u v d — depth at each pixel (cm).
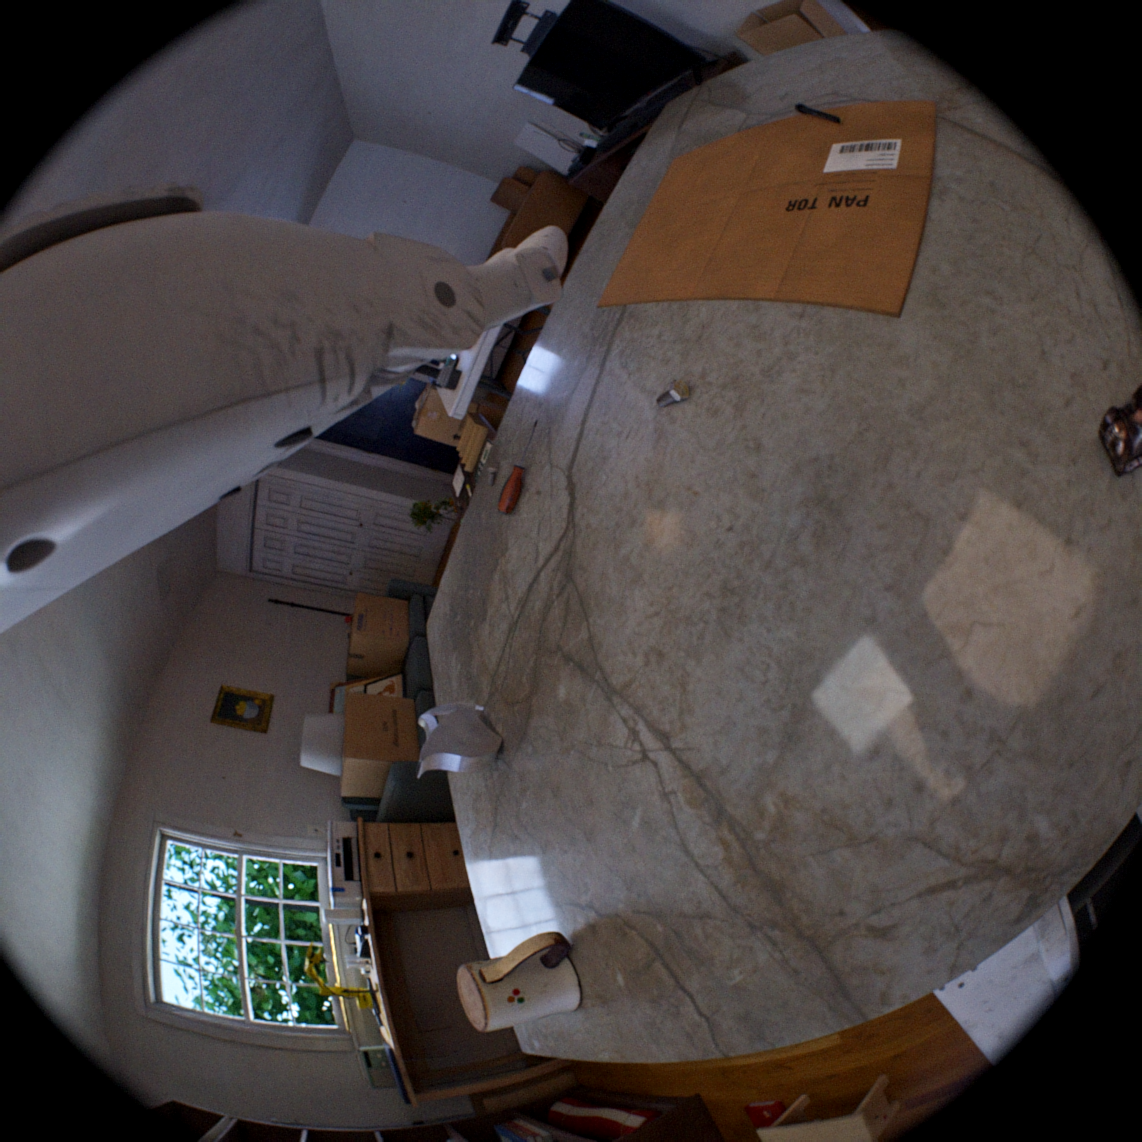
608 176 141.8
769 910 14.6
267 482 301.9
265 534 327.7
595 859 27.7
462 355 133.1
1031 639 7.3
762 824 17.1
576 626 37.4
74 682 96.3
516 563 52.7
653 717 26.5
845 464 16.9
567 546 41.7
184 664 228.1
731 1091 37.3
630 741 27.9
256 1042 62.3
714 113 25.6
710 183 26.8
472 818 50.6
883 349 14.3
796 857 14.7
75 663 98.3
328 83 81.8
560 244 7.1
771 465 21.4
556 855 32.3
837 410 17.3
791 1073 30.2
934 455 12.2
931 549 12.4
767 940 13.7
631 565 32.0
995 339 7.8
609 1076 71.4
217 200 91.9
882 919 9.2
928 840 9.2
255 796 188.6
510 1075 78.8
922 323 11.7
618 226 45.3
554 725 37.3
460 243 287.0
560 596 41.0
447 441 230.9
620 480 35.4
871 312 14.6
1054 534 6.5
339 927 148.5
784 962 12.2
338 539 360.1
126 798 126.6
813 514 18.5
